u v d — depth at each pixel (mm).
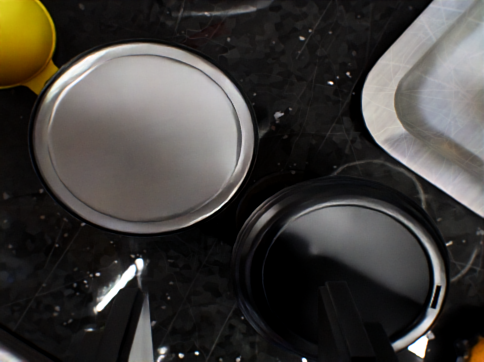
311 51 310
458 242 312
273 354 314
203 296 313
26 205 312
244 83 310
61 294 313
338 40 310
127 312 167
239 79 310
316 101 310
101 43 310
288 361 314
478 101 306
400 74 292
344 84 310
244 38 310
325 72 310
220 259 313
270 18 309
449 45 303
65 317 314
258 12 309
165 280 313
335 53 310
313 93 310
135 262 313
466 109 306
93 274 313
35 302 314
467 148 307
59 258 313
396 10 309
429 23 291
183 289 313
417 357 313
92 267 313
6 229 313
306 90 310
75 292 313
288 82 310
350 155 311
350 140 311
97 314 314
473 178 293
